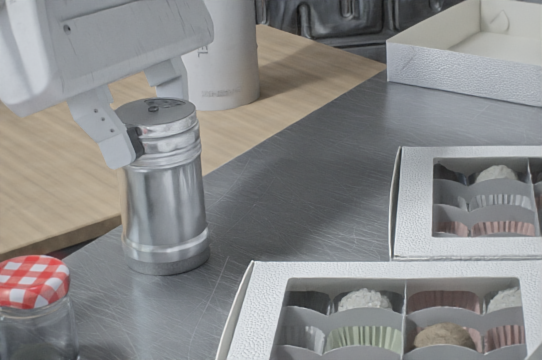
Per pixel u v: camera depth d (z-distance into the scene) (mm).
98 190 1210
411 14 2071
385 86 1088
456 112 1020
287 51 1576
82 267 805
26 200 1198
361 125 1006
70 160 1285
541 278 677
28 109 698
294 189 898
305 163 941
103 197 1194
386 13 2077
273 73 1500
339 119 1021
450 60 1055
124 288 775
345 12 2065
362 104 1050
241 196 893
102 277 790
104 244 834
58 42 700
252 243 823
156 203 771
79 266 806
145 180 766
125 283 781
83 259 815
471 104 1035
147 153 759
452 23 1174
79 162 1279
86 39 724
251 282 693
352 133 991
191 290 768
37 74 686
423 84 1078
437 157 840
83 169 1261
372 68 1496
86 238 1146
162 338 717
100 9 751
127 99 1446
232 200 887
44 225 1143
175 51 805
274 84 1463
